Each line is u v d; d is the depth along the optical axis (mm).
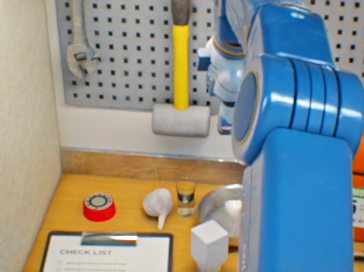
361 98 650
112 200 1501
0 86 1217
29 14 1333
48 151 1506
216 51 1027
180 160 1554
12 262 1328
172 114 1438
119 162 1577
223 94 1036
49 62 1472
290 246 588
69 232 1460
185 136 1453
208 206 1491
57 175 1580
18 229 1351
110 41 1435
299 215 601
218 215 1481
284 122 634
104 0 1392
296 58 688
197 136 1448
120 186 1576
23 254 1387
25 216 1386
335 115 641
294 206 604
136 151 1569
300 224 598
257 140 639
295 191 609
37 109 1418
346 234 604
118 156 1570
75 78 1488
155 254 1407
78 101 1516
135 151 1569
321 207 609
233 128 696
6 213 1283
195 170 1563
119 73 1470
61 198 1547
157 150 1564
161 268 1378
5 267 1292
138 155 1562
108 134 1559
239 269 635
